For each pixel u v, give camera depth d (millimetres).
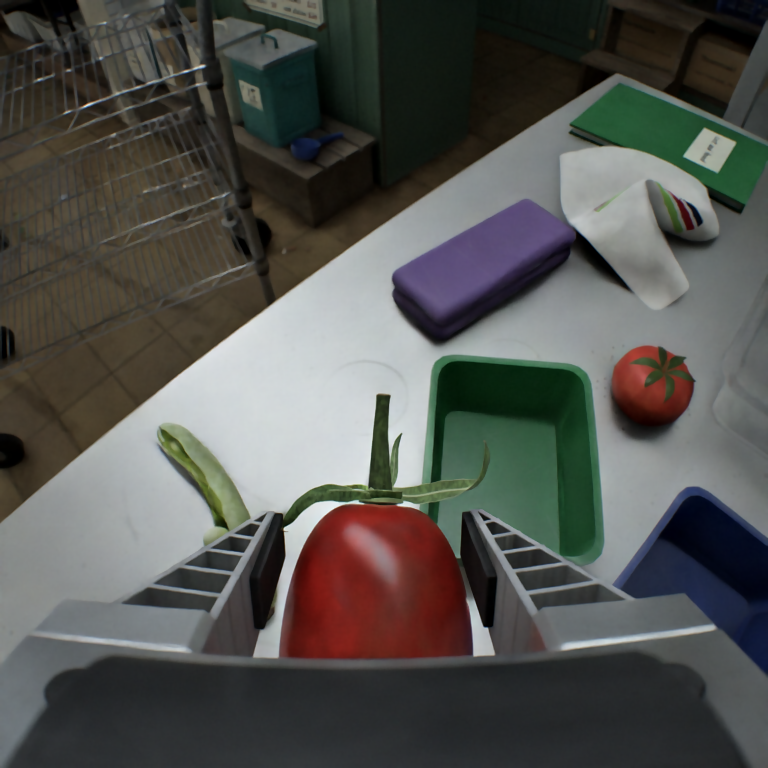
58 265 1743
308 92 1603
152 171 2021
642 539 326
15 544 332
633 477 350
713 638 56
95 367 1488
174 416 387
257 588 102
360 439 373
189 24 939
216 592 96
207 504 349
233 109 1728
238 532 118
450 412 381
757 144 553
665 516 283
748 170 522
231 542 115
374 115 1649
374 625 107
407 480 355
